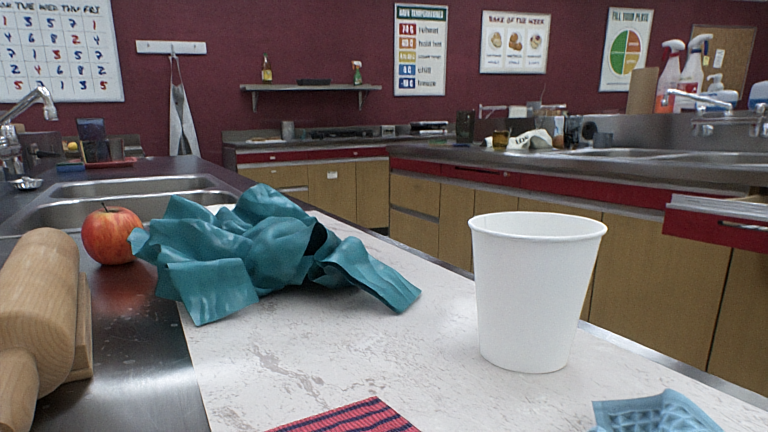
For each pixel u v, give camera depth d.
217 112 4.451
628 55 5.964
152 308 0.445
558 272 0.282
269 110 4.613
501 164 2.249
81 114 4.072
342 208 4.471
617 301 1.761
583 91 5.876
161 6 4.077
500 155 2.192
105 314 0.434
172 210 0.483
